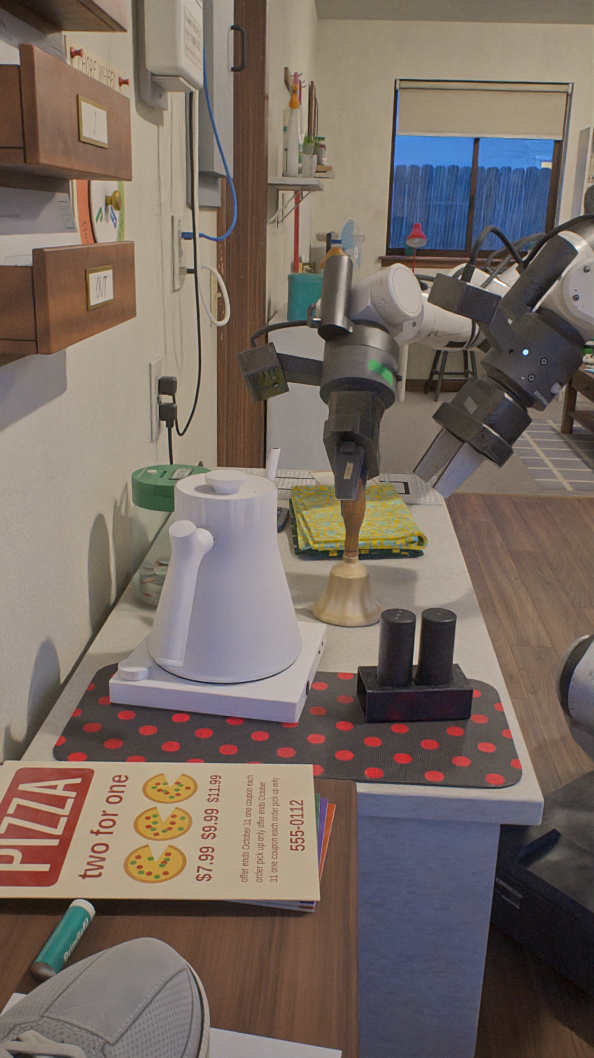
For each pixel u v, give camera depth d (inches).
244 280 116.01
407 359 272.67
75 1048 14.64
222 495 33.45
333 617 41.11
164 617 31.01
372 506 53.99
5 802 24.17
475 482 178.52
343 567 41.37
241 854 22.44
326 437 40.00
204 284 71.74
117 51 43.00
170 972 16.92
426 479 42.11
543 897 58.37
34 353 26.12
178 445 63.28
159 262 54.44
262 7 106.29
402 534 49.17
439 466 42.06
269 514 33.52
